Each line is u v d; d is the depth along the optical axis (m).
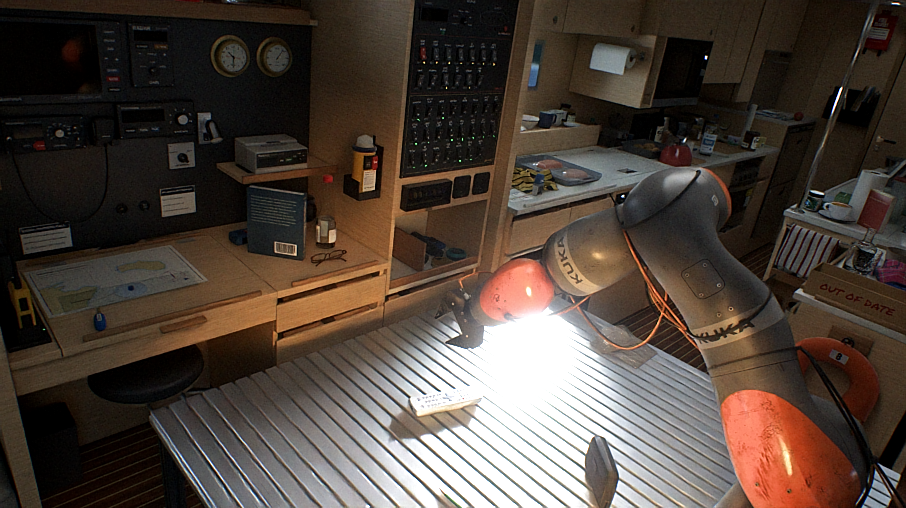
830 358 1.851
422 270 2.273
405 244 2.314
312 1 2.085
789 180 4.784
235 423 1.319
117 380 1.718
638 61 3.320
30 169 1.680
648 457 1.389
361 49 1.936
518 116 2.169
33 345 1.384
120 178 1.860
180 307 1.625
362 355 1.620
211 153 2.036
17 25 1.517
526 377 1.627
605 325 1.943
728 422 0.862
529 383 1.596
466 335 1.360
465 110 2.032
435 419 1.427
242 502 1.126
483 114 2.114
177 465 1.268
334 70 2.071
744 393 0.845
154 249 1.919
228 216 2.170
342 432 1.335
